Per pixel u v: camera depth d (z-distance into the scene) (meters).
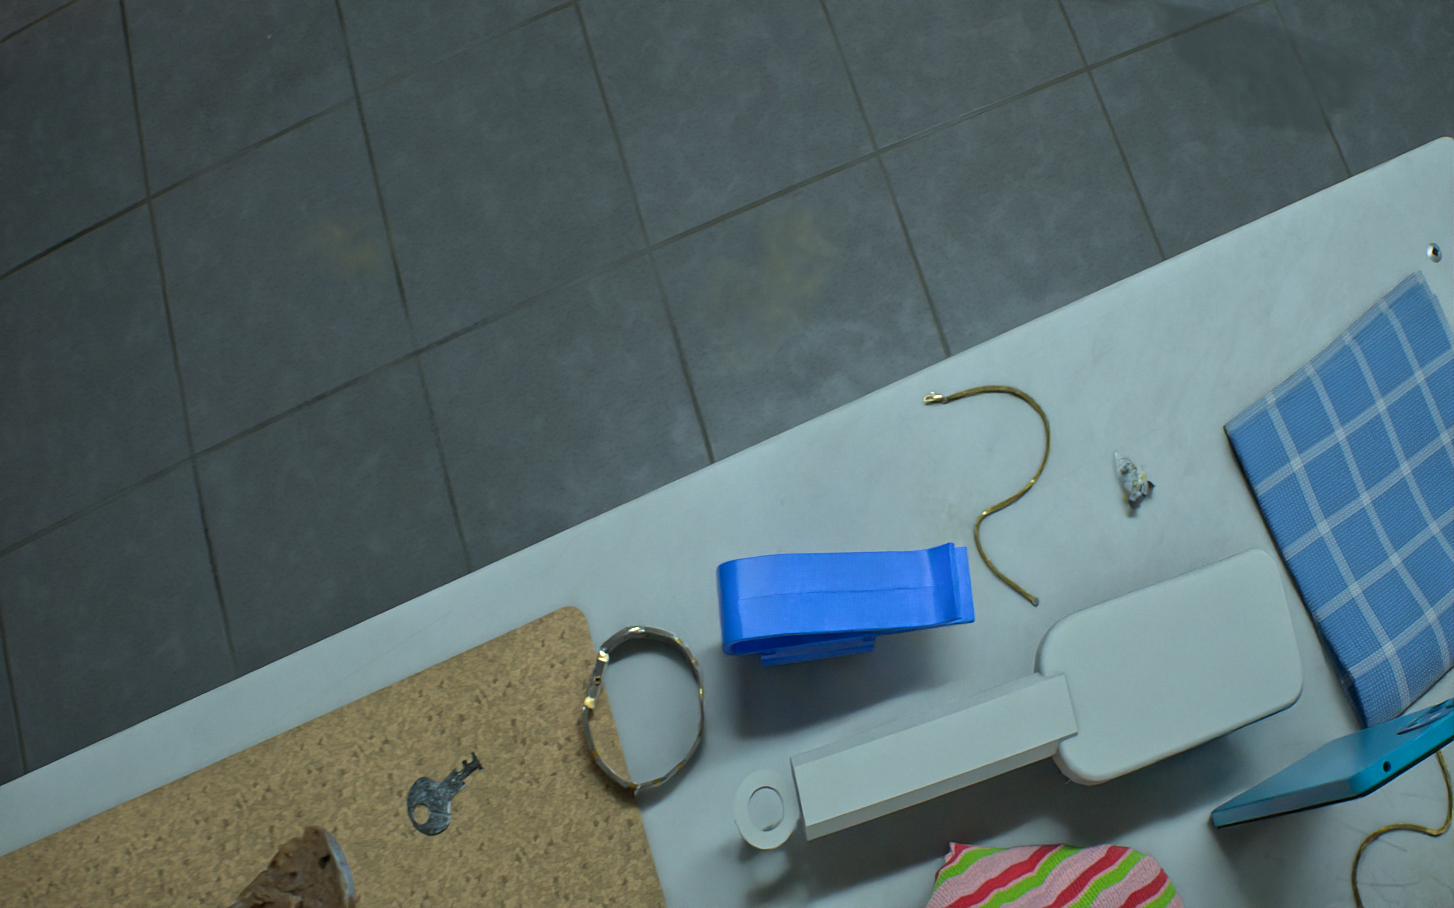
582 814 0.597
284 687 0.614
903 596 0.575
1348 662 0.599
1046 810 0.599
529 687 0.610
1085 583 0.622
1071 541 0.627
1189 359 0.647
